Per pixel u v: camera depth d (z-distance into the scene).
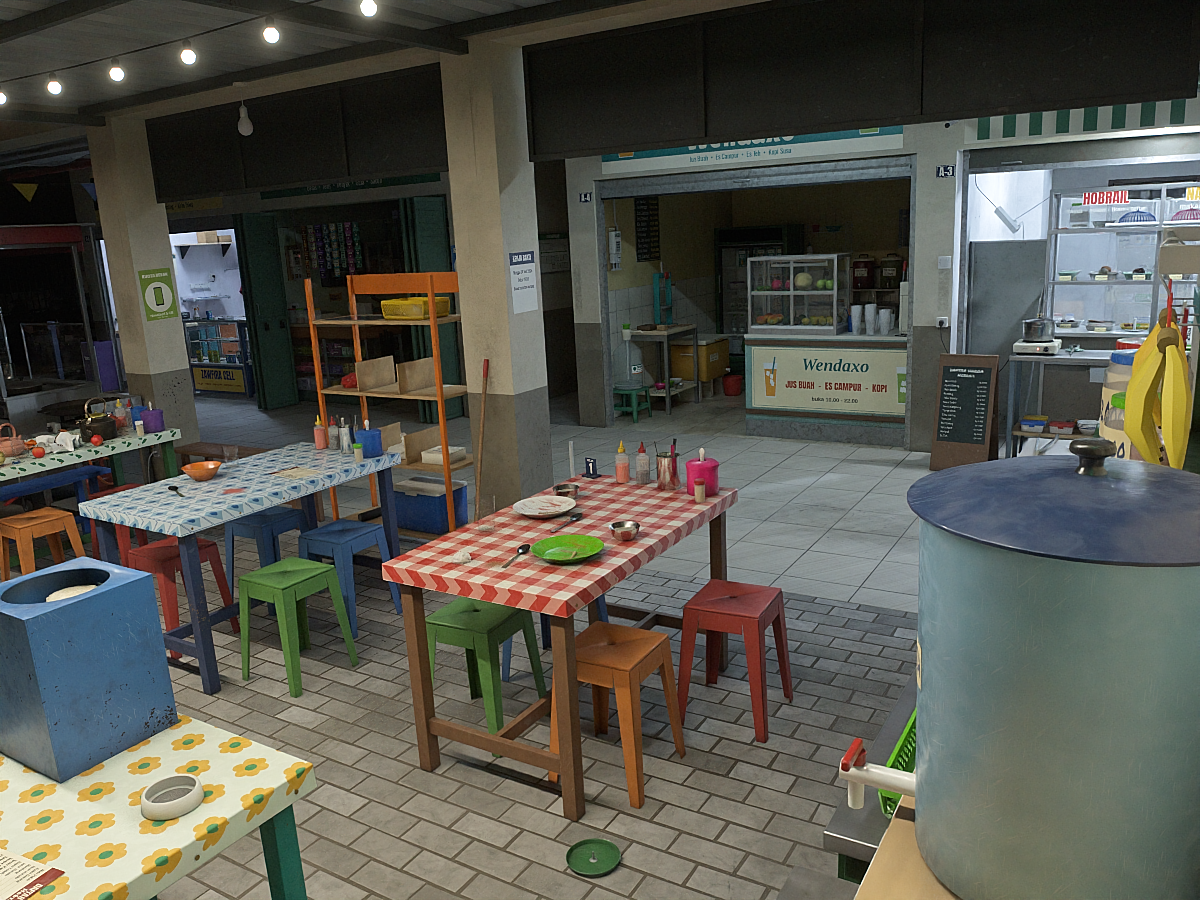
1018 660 0.691
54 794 1.708
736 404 9.100
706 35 3.917
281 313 10.156
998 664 0.704
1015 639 0.689
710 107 3.981
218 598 4.685
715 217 10.314
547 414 4.874
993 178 7.650
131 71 4.807
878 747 1.519
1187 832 0.689
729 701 3.406
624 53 4.132
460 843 2.672
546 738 3.216
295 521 4.528
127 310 6.177
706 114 3.998
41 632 1.691
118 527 4.982
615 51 4.153
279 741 3.284
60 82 5.033
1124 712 0.661
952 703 0.754
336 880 2.539
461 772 3.037
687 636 3.185
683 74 4.010
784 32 3.744
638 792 2.783
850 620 4.041
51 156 9.735
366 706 3.505
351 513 6.059
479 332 4.629
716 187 7.289
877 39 3.565
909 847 0.862
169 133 5.900
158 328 6.221
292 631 3.573
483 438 4.774
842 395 7.227
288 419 9.557
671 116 4.084
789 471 6.535
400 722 3.370
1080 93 3.251
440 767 3.070
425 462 4.982
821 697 3.400
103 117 5.829
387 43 4.396
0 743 1.851
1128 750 0.669
